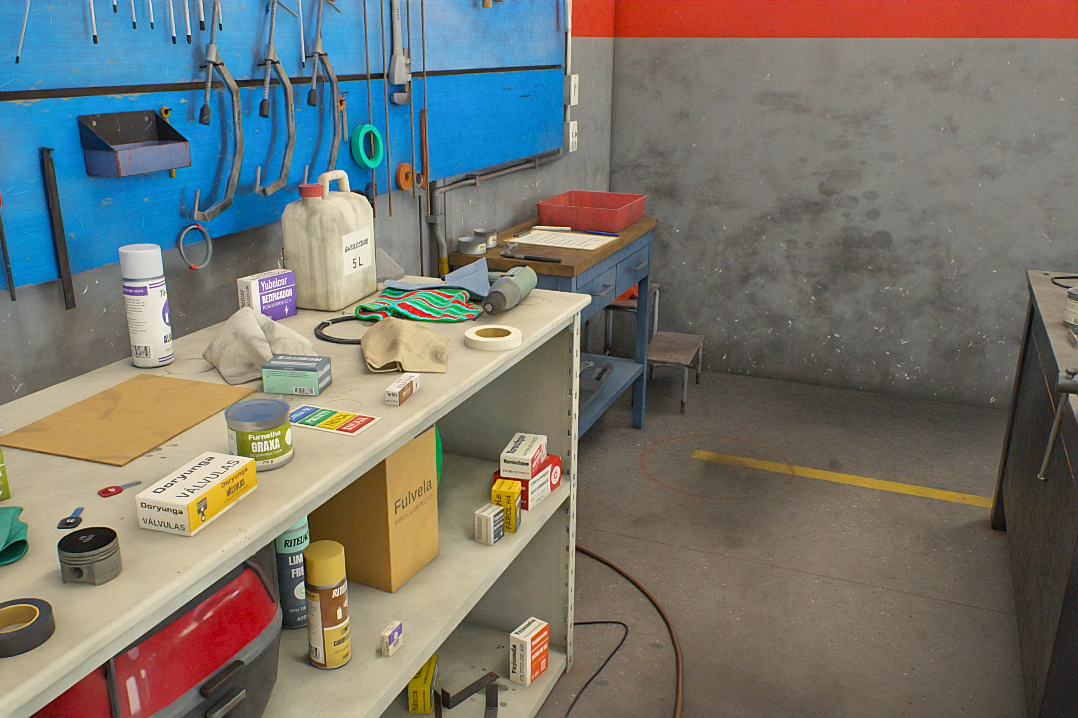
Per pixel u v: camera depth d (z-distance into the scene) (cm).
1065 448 196.5
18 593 94.1
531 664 220.7
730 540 297.0
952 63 373.9
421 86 262.4
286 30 206.3
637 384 376.9
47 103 153.7
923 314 405.9
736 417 395.0
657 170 432.5
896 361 416.1
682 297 445.7
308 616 149.9
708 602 263.9
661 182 433.5
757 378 441.3
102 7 161.1
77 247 162.8
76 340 172.0
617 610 260.0
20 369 161.9
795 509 317.0
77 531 97.9
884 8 377.5
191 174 185.5
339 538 174.9
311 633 150.5
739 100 409.5
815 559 286.3
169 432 132.0
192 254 196.5
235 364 156.8
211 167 190.4
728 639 247.6
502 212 336.6
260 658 130.5
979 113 375.3
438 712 206.0
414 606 169.1
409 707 211.9
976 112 375.6
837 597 266.6
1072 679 174.6
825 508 317.8
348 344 172.2
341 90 227.9
